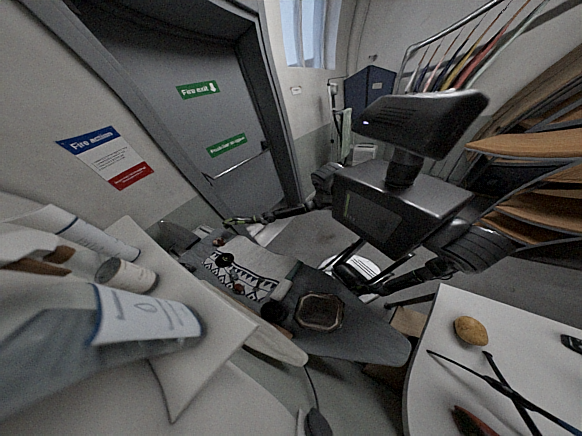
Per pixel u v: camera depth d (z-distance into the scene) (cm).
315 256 159.3
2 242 12.2
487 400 33.0
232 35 68.3
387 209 32.1
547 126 102.1
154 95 63.4
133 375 15.6
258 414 19.1
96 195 54.9
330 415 26.4
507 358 36.3
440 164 194.3
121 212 65.9
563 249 106.1
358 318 47.3
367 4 113.3
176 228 76.0
